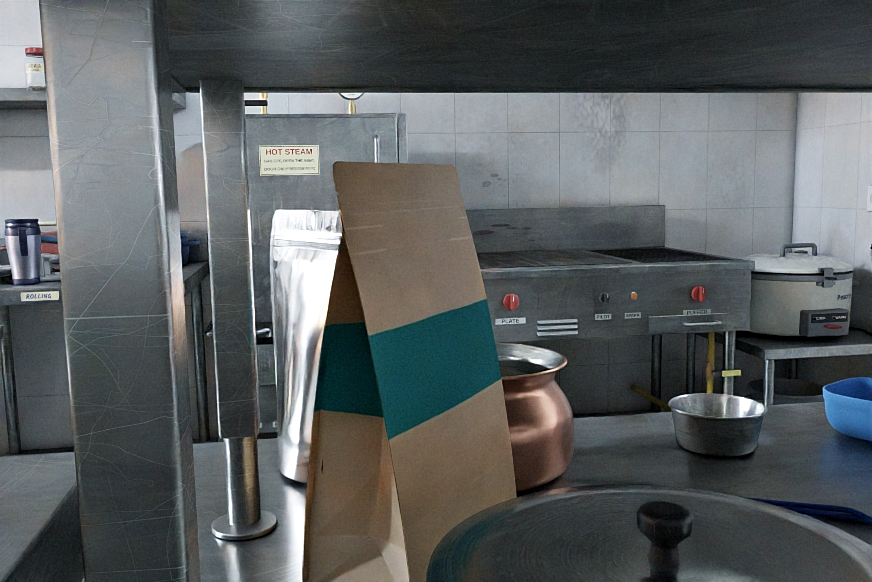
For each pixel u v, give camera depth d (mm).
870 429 761
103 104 210
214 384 2993
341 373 494
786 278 2687
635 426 846
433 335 523
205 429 2926
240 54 454
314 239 697
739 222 3254
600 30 402
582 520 403
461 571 355
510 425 646
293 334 700
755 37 430
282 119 2354
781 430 823
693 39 433
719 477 695
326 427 495
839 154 2990
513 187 3085
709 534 384
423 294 526
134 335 219
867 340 2694
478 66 517
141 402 221
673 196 3194
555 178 3107
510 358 770
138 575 227
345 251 472
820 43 453
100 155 211
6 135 2773
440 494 507
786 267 2693
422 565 484
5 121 2767
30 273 2247
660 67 537
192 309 2871
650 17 373
